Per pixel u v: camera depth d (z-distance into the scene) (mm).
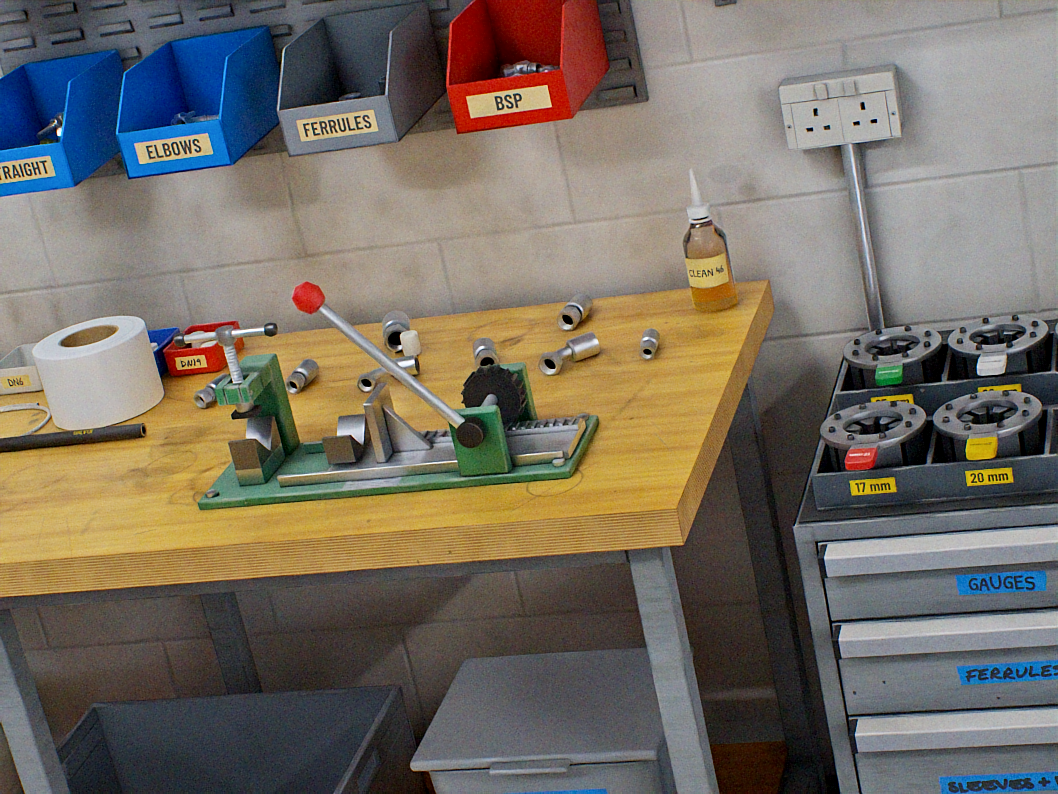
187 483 2727
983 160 2884
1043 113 2841
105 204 3219
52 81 3132
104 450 2897
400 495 2555
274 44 3043
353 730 3253
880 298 2994
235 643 3353
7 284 3313
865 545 2478
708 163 2975
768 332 3052
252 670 3395
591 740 2721
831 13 2854
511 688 2885
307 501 2595
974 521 2446
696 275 2895
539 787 2741
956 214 2922
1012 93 2840
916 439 2507
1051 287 2931
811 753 3189
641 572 2468
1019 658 2500
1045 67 2817
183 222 3200
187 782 3366
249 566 2529
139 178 3189
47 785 2796
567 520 2406
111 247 3245
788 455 3120
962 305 2970
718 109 2942
